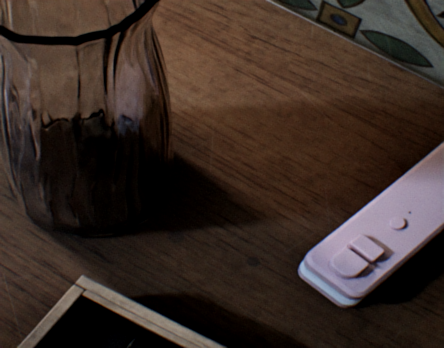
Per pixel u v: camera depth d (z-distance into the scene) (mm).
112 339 394
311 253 426
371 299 442
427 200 445
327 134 497
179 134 492
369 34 592
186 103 503
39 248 448
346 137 496
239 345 425
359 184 480
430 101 513
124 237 455
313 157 488
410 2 541
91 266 445
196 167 481
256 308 437
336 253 420
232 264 450
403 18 558
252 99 507
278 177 480
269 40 532
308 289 444
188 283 442
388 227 435
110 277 442
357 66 524
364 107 508
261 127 497
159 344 394
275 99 508
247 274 447
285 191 475
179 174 478
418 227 436
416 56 582
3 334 421
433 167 456
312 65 523
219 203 469
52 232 454
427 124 504
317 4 598
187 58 521
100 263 446
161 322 381
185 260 449
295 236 460
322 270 421
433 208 443
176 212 465
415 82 520
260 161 485
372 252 421
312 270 426
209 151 487
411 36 568
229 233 459
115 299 386
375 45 598
